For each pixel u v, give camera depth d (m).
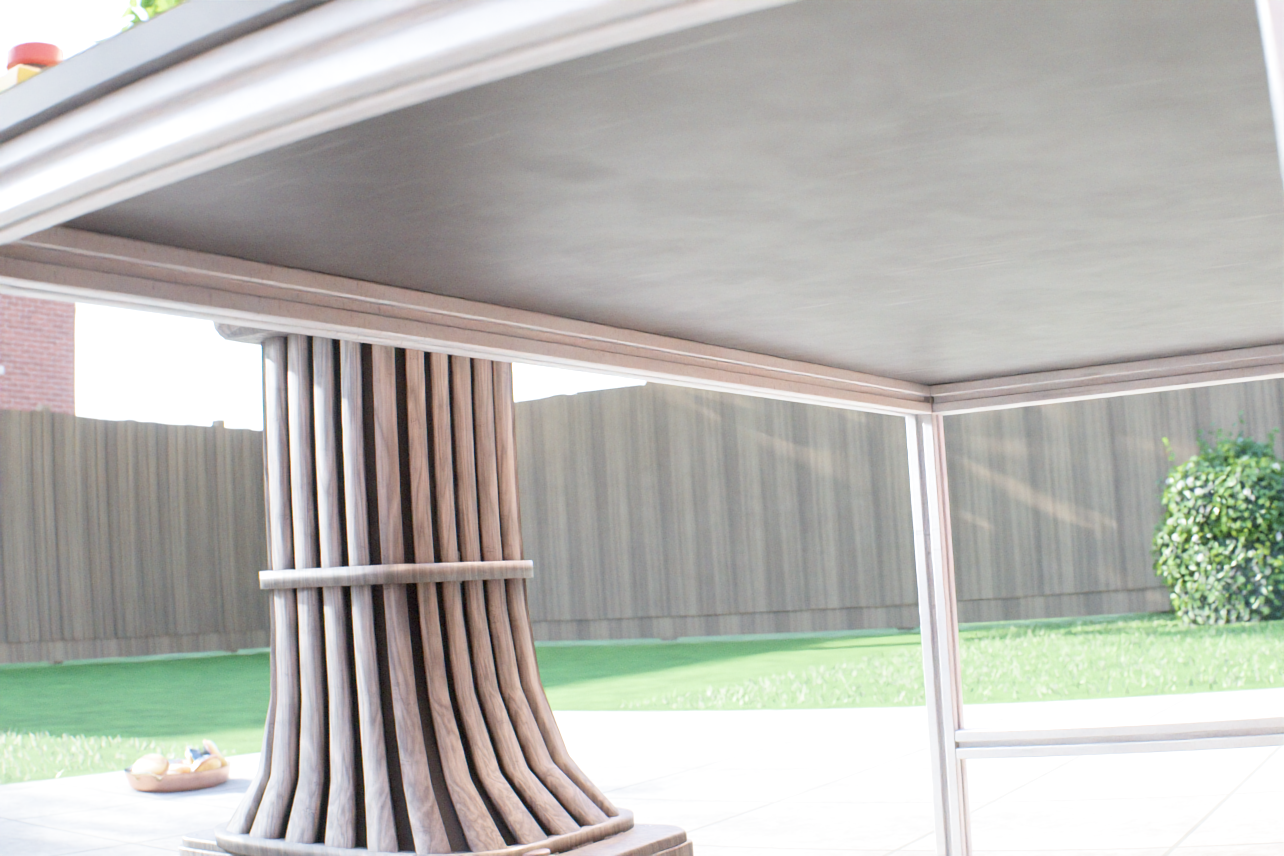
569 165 0.861
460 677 1.455
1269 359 1.936
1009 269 1.290
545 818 1.441
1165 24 0.685
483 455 1.547
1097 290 1.426
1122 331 1.715
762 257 1.169
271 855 1.393
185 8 0.599
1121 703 4.304
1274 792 2.549
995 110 0.816
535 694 1.561
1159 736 1.967
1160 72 0.760
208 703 6.116
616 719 4.887
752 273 1.230
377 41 0.558
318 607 1.441
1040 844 2.315
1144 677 5.169
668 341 1.521
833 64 0.720
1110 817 2.492
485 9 0.534
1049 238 1.170
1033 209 1.066
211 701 6.232
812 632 10.737
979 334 1.665
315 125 0.608
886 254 1.192
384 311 1.155
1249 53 0.732
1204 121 0.857
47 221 0.698
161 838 2.576
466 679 1.462
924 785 3.050
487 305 1.262
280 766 1.433
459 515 1.507
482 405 1.554
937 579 2.105
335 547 1.428
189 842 1.479
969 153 0.903
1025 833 2.421
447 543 1.475
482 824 1.371
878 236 1.123
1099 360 1.974
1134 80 0.772
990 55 0.721
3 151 0.675
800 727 4.344
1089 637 7.659
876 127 0.835
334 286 1.092
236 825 1.443
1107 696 4.641
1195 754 3.129
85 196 0.674
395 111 0.726
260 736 4.670
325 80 0.568
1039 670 5.887
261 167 0.793
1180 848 2.167
